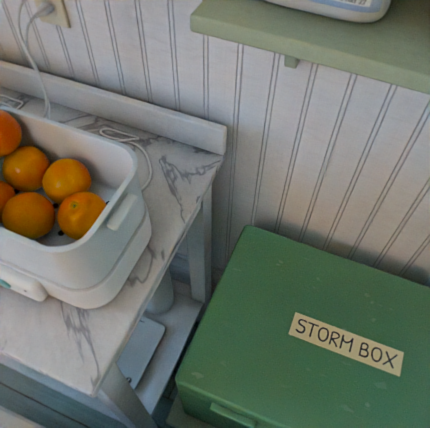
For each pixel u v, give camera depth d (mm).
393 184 815
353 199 890
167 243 752
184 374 780
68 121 923
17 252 580
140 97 897
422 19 432
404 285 899
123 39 792
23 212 605
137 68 836
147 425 1160
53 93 928
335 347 817
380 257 1006
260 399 759
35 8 812
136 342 1308
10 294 686
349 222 952
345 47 396
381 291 890
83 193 632
